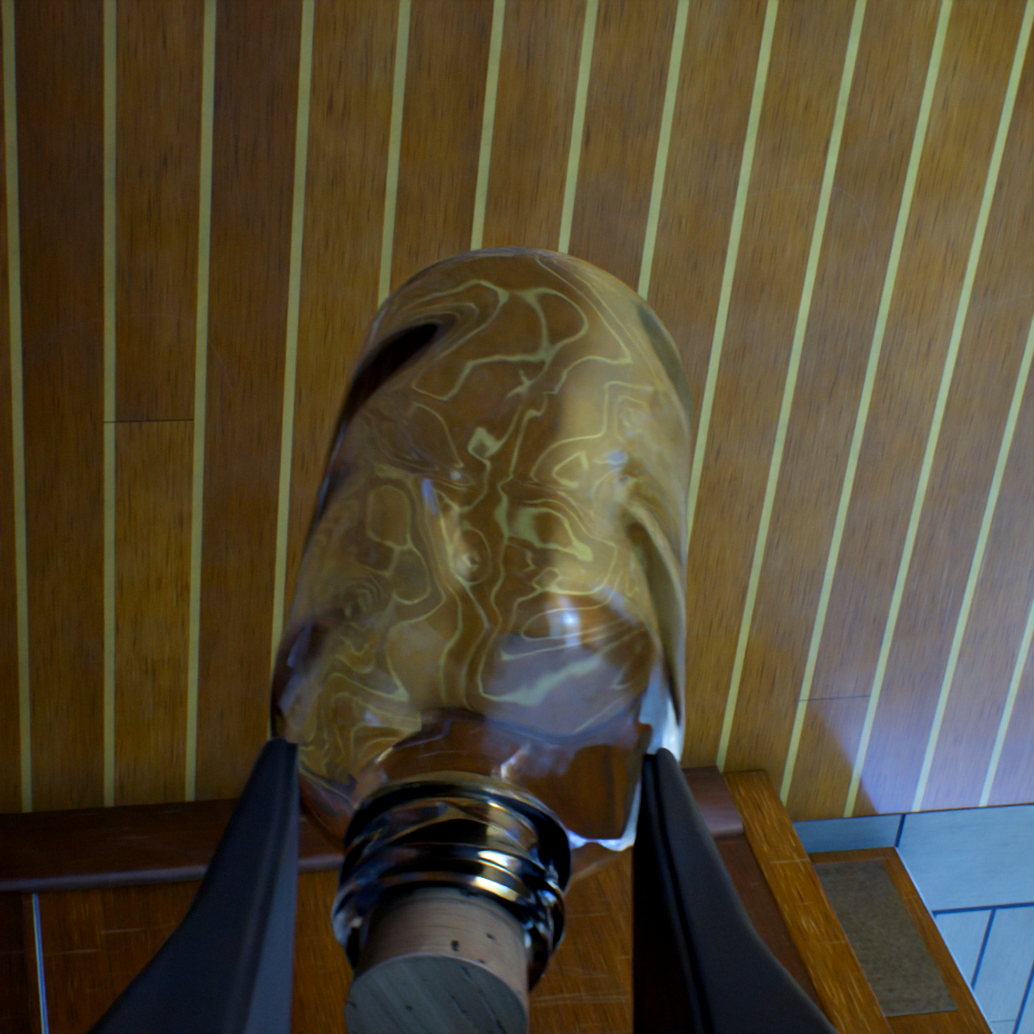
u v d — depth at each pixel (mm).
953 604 1699
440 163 1411
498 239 1449
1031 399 1610
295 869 216
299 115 1373
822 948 1589
